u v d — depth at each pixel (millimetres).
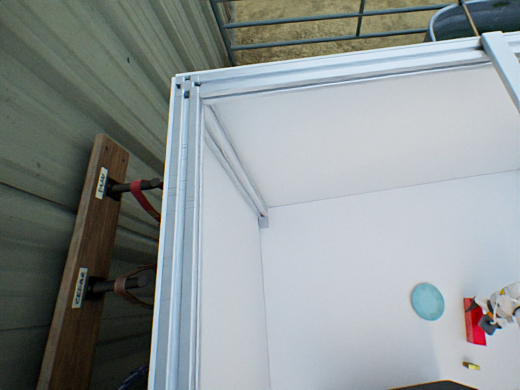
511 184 1479
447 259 1329
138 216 1052
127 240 922
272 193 1263
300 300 1265
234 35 3047
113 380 798
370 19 3129
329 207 1438
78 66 839
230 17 3117
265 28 3087
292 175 1116
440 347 1186
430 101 796
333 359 1173
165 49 1442
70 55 813
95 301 726
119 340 891
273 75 582
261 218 1384
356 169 1163
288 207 1440
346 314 1240
